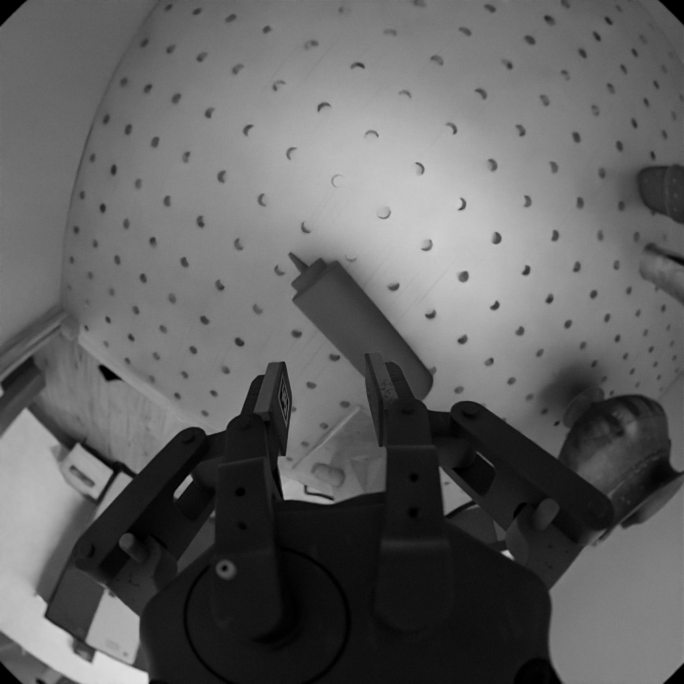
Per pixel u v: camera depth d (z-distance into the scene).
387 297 0.288
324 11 0.139
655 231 0.195
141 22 0.118
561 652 0.187
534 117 0.174
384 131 0.206
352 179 0.232
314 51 0.166
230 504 0.052
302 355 0.332
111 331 0.341
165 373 0.369
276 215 0.253
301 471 0.434
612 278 0.241
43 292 0.268
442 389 0.341
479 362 0.318
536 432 0.374
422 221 0.246
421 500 0.051
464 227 0.244
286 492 1.905
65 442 2.014
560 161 0.191
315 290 0.232
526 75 0.151
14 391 1.297
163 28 0.132
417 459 0.061
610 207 0.201
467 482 0.078
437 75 0.170
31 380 1.491
